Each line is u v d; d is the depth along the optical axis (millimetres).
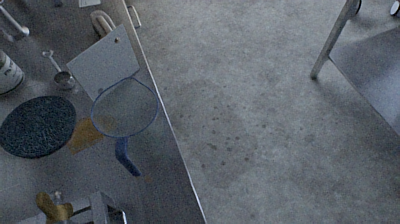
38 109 825
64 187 712
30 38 988
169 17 2308
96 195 601
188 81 1966
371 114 1771
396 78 1635
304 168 1610
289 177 1587
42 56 865
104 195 621
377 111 1532
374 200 1510
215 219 1488
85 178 722
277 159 1643
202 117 1810
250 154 1666
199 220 657
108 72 803
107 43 739
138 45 955
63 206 445
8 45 973
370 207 1493
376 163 1610
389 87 1606
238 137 1726
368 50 1751
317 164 1619
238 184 1577
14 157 761
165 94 1916
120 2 1071
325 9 2272
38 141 771
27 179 728
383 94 1585
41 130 791
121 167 732
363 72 1668
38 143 770
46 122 804
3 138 784
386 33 1812
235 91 1905
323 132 1721
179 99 1890
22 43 977
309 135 1714
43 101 839
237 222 1476
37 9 1063
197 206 674
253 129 1750
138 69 901
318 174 1589
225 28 2217
